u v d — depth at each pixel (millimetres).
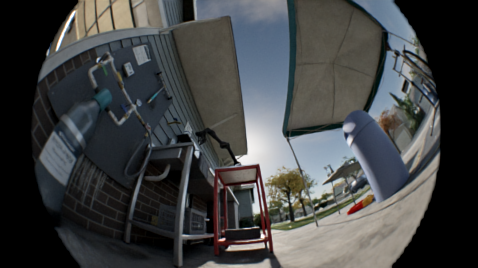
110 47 375
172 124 1433
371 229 156
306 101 2322
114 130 535
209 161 2827
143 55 786
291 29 1128
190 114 2082
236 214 2057
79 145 178
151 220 679
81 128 189
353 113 864
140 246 373
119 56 491
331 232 530
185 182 650
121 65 541
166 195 1021
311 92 2216
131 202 529
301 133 2525
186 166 729
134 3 624
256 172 1298
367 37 860
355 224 369
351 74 1799
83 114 199
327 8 774
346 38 1171
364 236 155
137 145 763
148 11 740
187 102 1984
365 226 232
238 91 2262
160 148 871
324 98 2256
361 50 1224
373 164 540
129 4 517
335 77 2054
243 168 1175
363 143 689
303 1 822
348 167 1364
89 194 233
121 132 602
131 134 708
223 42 1579
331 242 337
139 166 761
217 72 1959
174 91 1530
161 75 1158
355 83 1877
